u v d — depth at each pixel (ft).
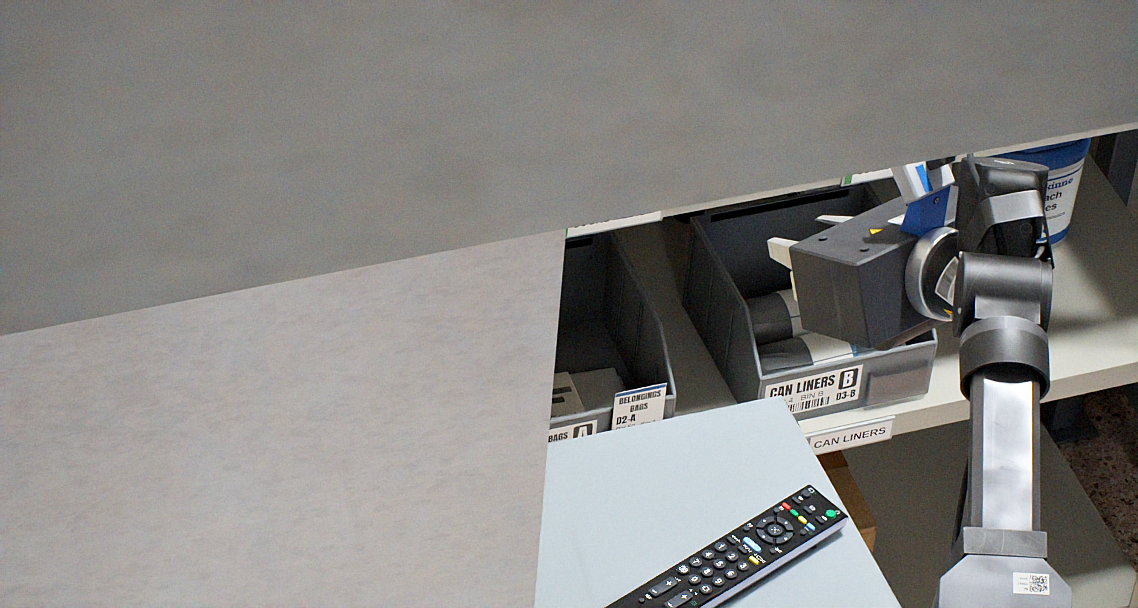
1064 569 12.705
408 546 5.306
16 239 0.653
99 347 4.789
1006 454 6.645
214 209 0.666
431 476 5.213
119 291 0.672
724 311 11.277
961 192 7.134
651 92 0.685
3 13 0.615
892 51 0.700
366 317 4.932
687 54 0.681
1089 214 12.177
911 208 7.251
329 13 0.642
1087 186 12.295
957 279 6.985
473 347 5.052
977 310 6.832
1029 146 10.671
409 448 5.153
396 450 5.146
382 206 0.681
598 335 11.521
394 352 5.001
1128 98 0.735
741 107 0.697
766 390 11.119
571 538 8.451
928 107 0.715
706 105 0.693
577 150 0.689
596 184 0.697
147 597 5.179
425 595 5.400
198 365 4.880
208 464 5.026
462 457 5.208
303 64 0.648
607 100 0.682
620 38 0.672
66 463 4.922
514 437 5.218
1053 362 11.576
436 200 0.685
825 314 7.337
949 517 12.877
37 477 4.921
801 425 11.272
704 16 0.676
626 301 11.277
